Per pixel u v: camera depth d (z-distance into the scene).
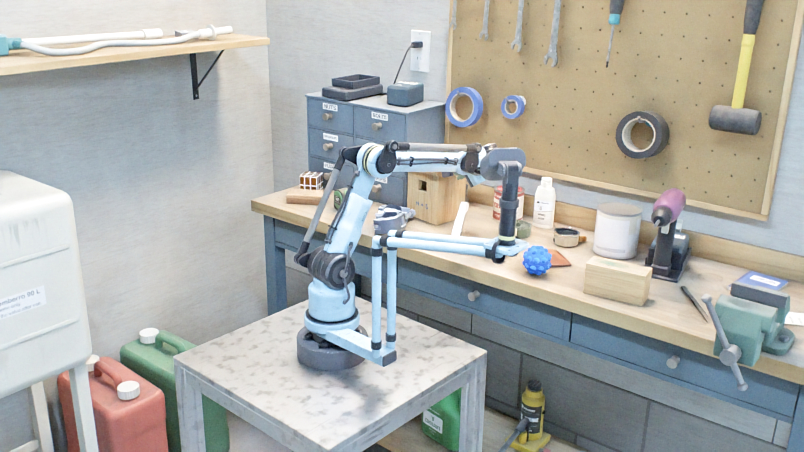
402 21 2.368
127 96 2.375
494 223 2.176
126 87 2.365
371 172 1.642
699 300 1.722
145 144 2.461
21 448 2.294
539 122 2.136
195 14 2.501
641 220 2.036
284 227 2.323
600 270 1.713
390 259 1.519
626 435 2.241
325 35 2.579
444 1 2.256
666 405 2.140
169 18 2.429
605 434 2.285
